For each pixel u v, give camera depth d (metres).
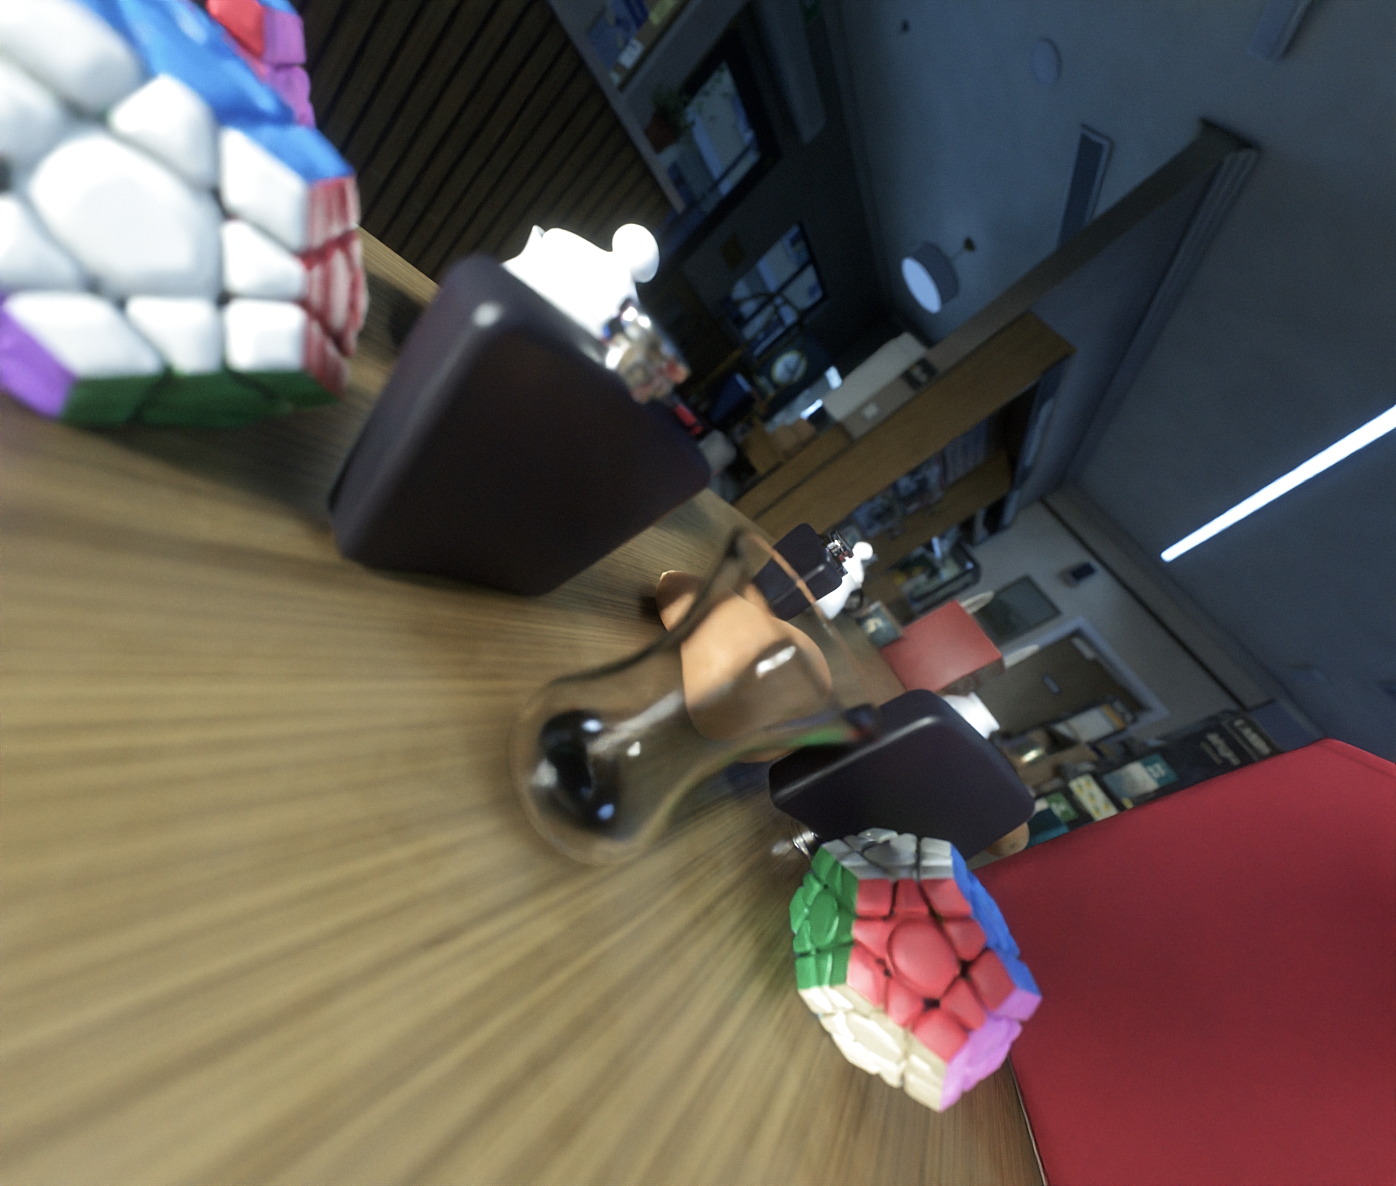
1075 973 0.305
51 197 0.070
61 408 0.091
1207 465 3.225
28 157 0.068
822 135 4.218
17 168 0.070
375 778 0.105
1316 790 0.312
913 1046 0.145
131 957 0.067
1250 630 4.013
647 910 0.143
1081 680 4.987
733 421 6.015
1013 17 2.403
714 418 5.873
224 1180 0.063
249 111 0.087
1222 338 2.539
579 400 0.118
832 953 0.167
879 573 3.792
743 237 4.684
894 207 4.619
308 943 0.082
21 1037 0.057
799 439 2.825
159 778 0.079
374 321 0.215
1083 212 2.784
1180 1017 0.255
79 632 0.082
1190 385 2.919
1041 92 2.532
